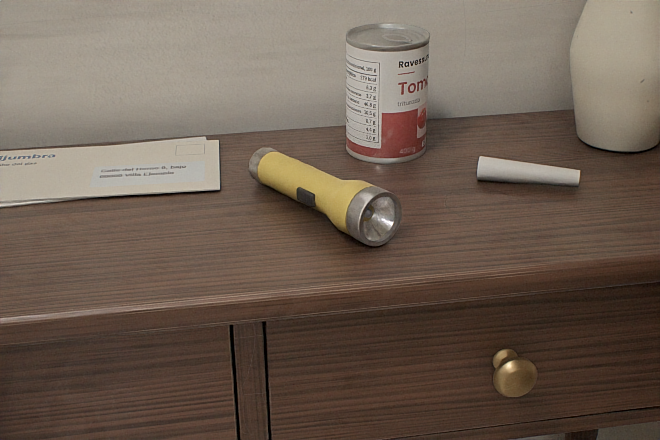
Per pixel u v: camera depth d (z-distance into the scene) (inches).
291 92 36.23
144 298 25.10
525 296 27.69
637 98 32.13
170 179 31.63
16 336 24.52
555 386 29.46
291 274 26.17
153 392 26.99
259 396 27.79
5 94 34.39
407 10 35.54
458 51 36.63
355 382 28.06
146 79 35.03
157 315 24.95
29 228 28.83
